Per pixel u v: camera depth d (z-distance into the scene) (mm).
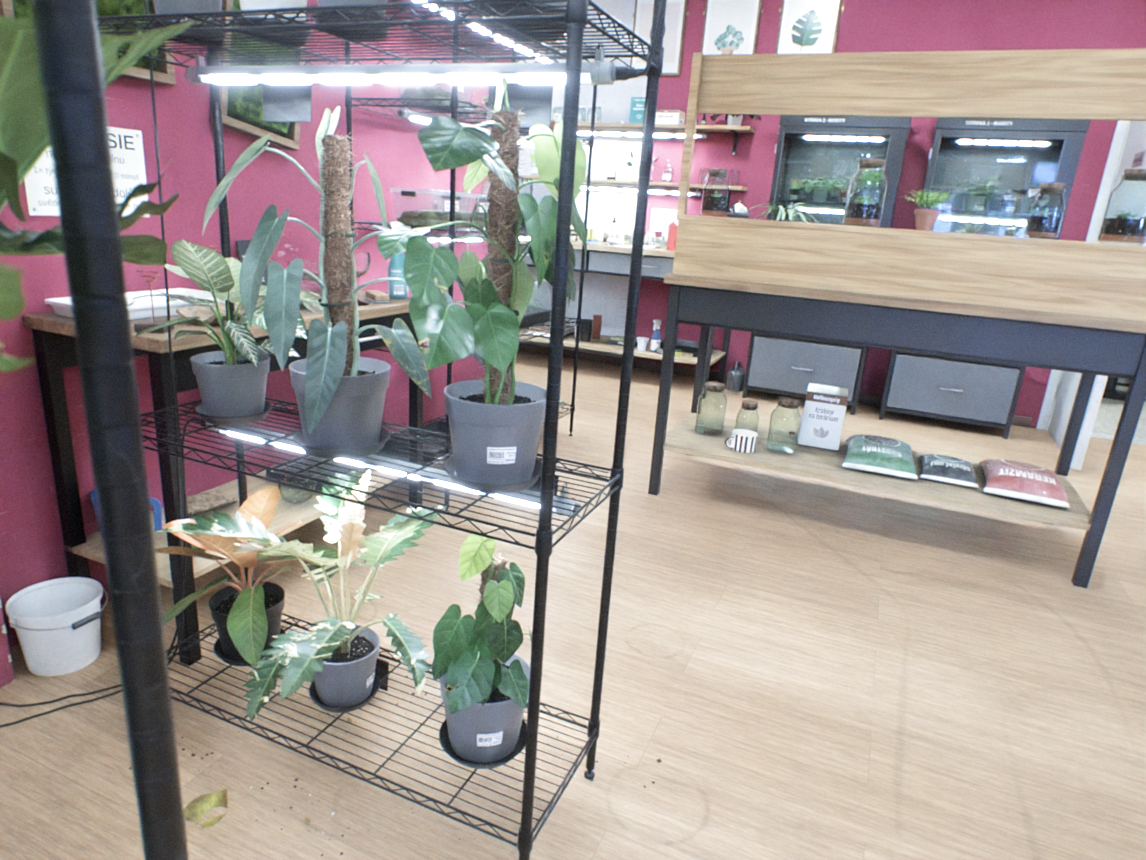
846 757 1617
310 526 2549
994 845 1410
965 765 1617
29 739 1508
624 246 4678
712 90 2592
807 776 1553
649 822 1408
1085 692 1910
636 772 1532
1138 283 2211
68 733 1531
